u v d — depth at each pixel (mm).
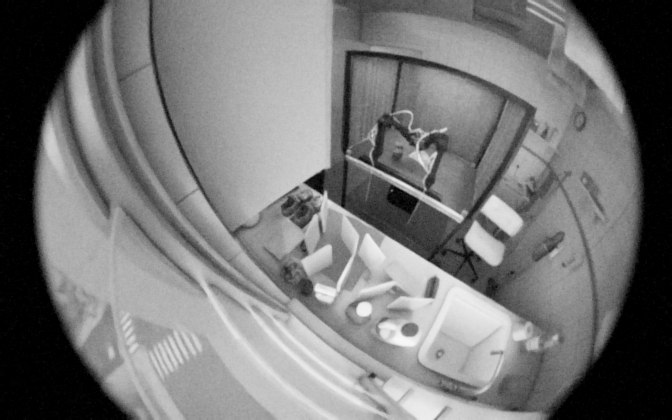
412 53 2810
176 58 102
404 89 1771
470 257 1597
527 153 1344
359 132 1753
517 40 643
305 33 219
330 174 2837
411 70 1563
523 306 759
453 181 1427
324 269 842
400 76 1673
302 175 432
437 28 1262
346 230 854
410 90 1732
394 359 516
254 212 358
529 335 335
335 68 1834
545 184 954
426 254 1843
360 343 582
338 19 1519
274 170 351
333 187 2616
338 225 1042
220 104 194
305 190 1171
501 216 1279
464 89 1296
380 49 3169
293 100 295
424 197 1275
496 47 927
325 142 438
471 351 604
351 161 1616
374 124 1911
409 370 466
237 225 333
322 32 239
